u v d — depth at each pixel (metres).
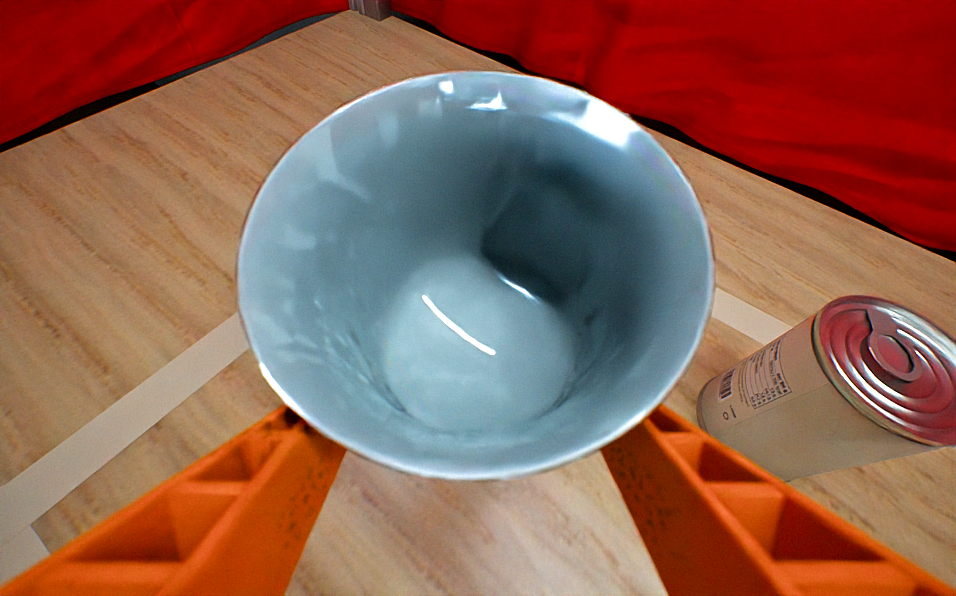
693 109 0.437
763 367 0.218
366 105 0.085
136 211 0.341
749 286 0.338
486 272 0.139
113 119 0.407
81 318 0.283
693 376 0.288
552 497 0.238
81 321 0.282
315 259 0.084
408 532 0.224
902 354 0.187
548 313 0.132
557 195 0.101
